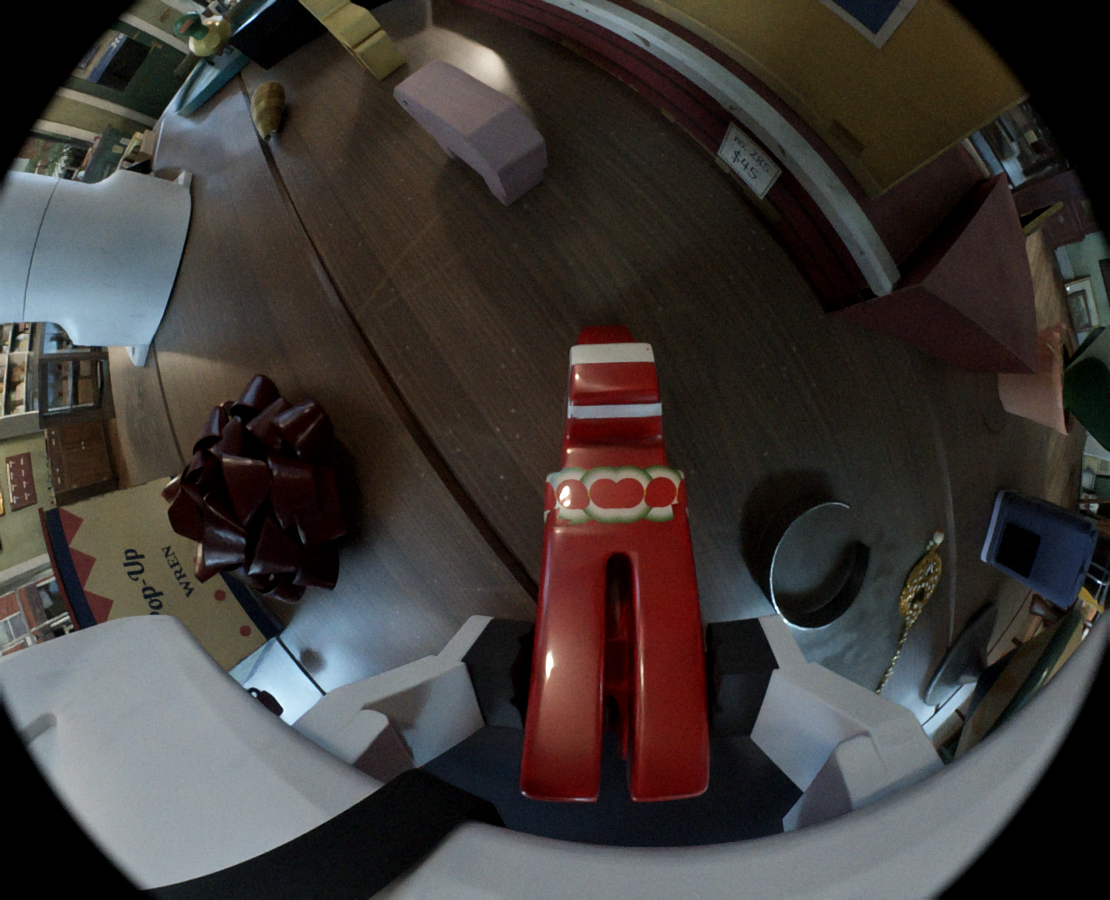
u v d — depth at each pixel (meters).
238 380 0.138
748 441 0.106
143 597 0.085
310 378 0.129
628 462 0.075
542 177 0.100
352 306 0.121
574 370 0.071
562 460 0.079
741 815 0.057
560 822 0.076
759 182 0.079
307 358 0.128
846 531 0.103
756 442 0.106
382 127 0.108
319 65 0.104
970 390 0.080
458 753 0.118
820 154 0.056
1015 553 0.053
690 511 0.113
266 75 0.109
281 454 0.107
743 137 0.068
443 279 0.114
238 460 0.092
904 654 0.102
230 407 0.120
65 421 0.606
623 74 0.082
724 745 0.093
